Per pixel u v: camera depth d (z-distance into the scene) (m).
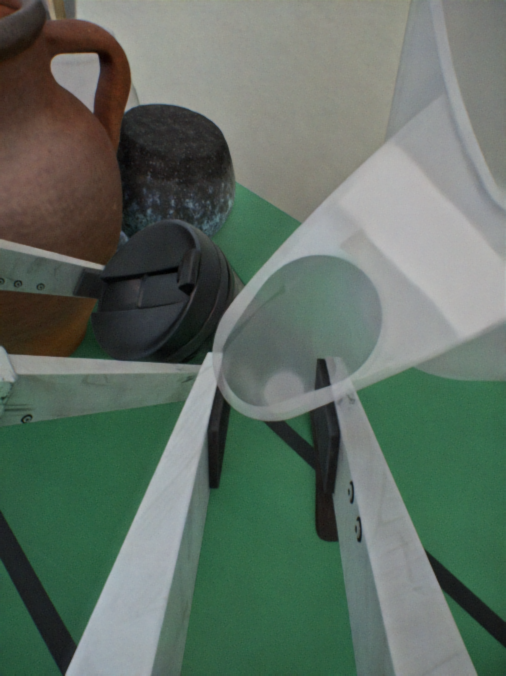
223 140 0.452
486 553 0.343
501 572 0.335
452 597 0.322
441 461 0.392
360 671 0.067
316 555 0.337
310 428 0.406
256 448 0.391
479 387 0.445
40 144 0.288
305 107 0.699
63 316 0.359
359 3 0.564
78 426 0.396
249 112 0.793
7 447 0.380
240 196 0.640
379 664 0.057
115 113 0.362
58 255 0.225
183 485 0.077
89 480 0.365
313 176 0.751
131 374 0.178
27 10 0.265
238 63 0.760
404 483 0.377
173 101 0.940
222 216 0.473
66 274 0.228
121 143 0.423
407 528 0.069
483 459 0.395
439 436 0.407
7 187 0.274
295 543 0.342
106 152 0.337
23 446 0.381
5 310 0.313
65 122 0.308
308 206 0.790
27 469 0.368
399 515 0.072
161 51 0.896
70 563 0.325
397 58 0.561
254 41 0.714
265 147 0.803
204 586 0.320
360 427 0.093
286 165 0.785
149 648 0.052
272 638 0.301
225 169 0.453
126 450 0.384
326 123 0.684
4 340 0.345
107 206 0.334
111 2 0.945
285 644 0.299
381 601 0.058
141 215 0.436
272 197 0.848
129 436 0.392
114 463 0.376
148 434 0.395
